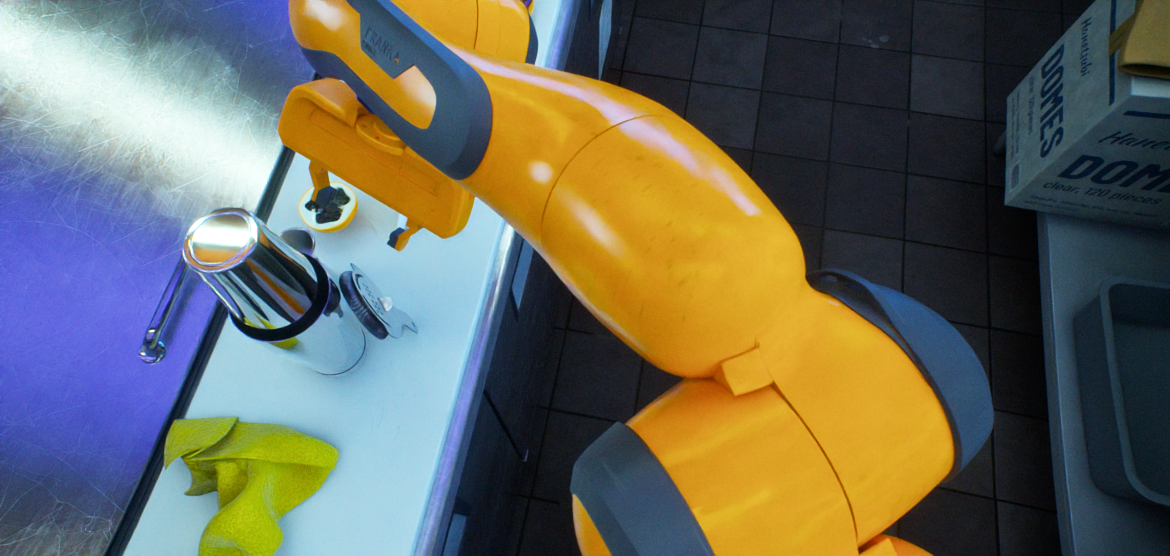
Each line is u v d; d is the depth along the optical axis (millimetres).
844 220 1930
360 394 811
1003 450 1693
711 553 304
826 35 2171
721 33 2181
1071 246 1606
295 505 763
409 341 835
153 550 751
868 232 1916
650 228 316
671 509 308
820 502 314
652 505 310
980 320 1817
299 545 750
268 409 806
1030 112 1625
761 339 325
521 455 1481
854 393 327
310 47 498
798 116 2062
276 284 613
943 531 1624
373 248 882
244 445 756
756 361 329
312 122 697
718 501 310
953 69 2117
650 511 309
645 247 315
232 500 726
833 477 316
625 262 321
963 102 2072
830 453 317
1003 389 1749
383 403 807
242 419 802
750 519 309
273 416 803
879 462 322
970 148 2012
